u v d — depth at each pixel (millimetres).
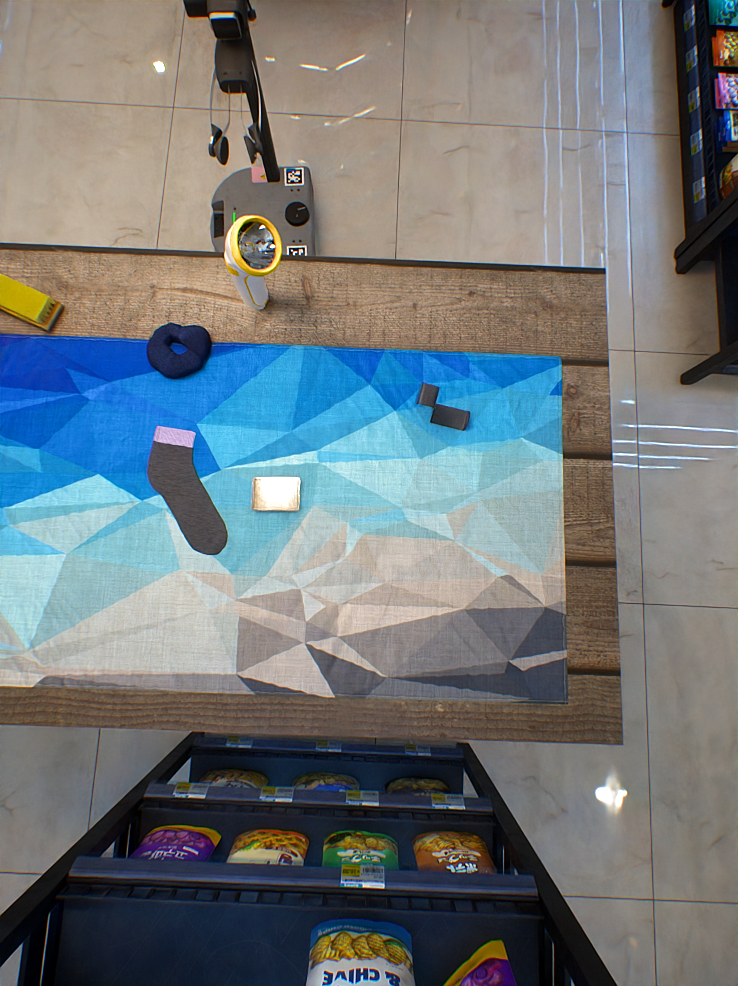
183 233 1856
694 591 1693
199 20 1993
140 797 1130
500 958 798
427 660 969
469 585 991
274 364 1052
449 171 1912
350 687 960
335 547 998
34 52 1960
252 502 1004
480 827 1142
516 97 1964
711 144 1702
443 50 1990
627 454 1759
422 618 981
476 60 1986
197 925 836
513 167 1919
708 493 1743
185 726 946
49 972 835
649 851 1572
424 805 1152
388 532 1004
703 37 1794
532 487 1022
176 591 981
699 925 1543
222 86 905
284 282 1081
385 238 1866
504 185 1907
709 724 1631
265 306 1072
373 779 1460
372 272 1088
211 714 949
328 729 949
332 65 1972
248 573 988
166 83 1948
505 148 1930
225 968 828
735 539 1721
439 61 1983
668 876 1562
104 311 1065
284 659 965
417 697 959
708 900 1554
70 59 1957
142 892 842
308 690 958
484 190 1902
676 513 1731
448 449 1031
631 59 1998
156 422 1030
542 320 1077
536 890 858
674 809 1591
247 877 855
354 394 1045
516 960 836
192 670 960
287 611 979
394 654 970
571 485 1025
